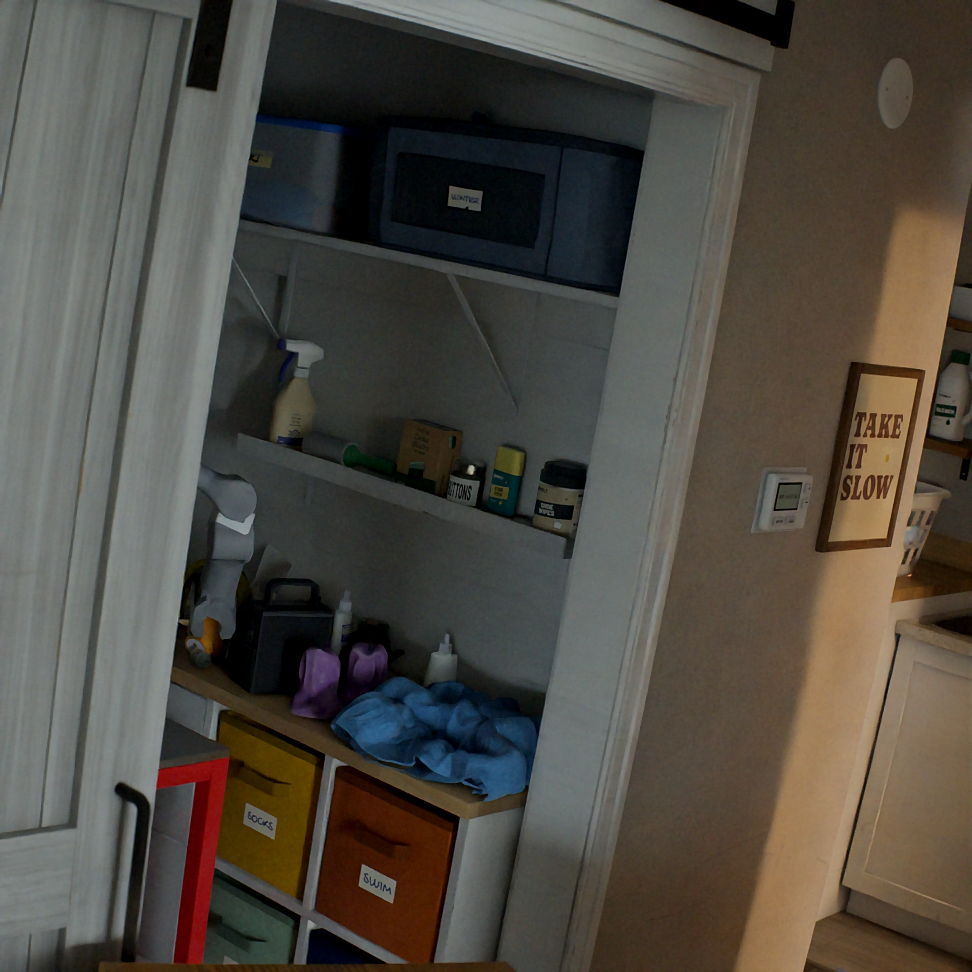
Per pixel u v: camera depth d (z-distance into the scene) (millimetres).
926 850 4995
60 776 1898
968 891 4905
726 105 2621
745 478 2919
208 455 3822
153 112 1789
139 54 1756
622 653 2762
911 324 3252
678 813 3012
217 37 1799
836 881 5161
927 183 3184
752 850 3256
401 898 2900
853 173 2970
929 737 4994
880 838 5093
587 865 2814
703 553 2873
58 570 1836
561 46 2301
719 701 3025
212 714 3183
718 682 3007
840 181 2942
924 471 5639
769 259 2825
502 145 2887
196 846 3027
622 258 2875
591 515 2797
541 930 2866
